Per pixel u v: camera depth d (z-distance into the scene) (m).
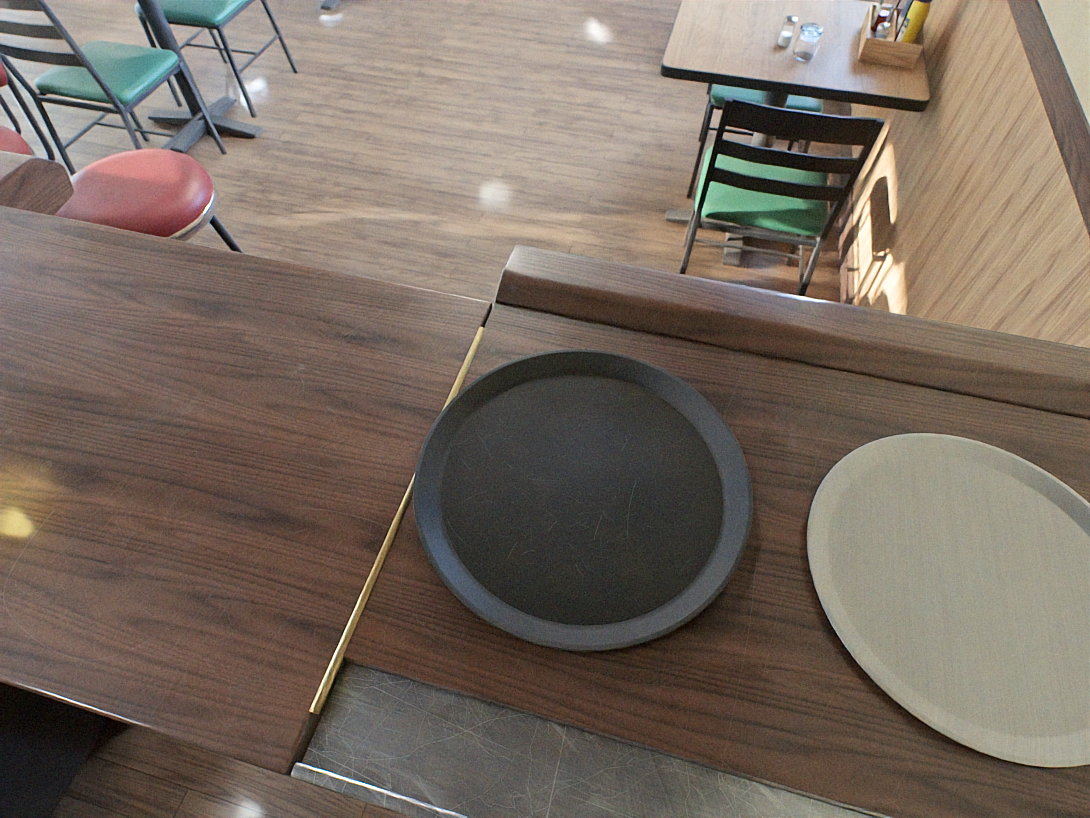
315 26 3.563
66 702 0.552
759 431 0.717
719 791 0.531
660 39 3.491
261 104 3.090
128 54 2.445
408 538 0.640
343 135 2.939
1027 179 1.223
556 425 0.715
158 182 1.488
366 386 0.752
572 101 3.118
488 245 2.501
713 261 2.452
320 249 2.483
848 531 0.645
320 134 2.943
